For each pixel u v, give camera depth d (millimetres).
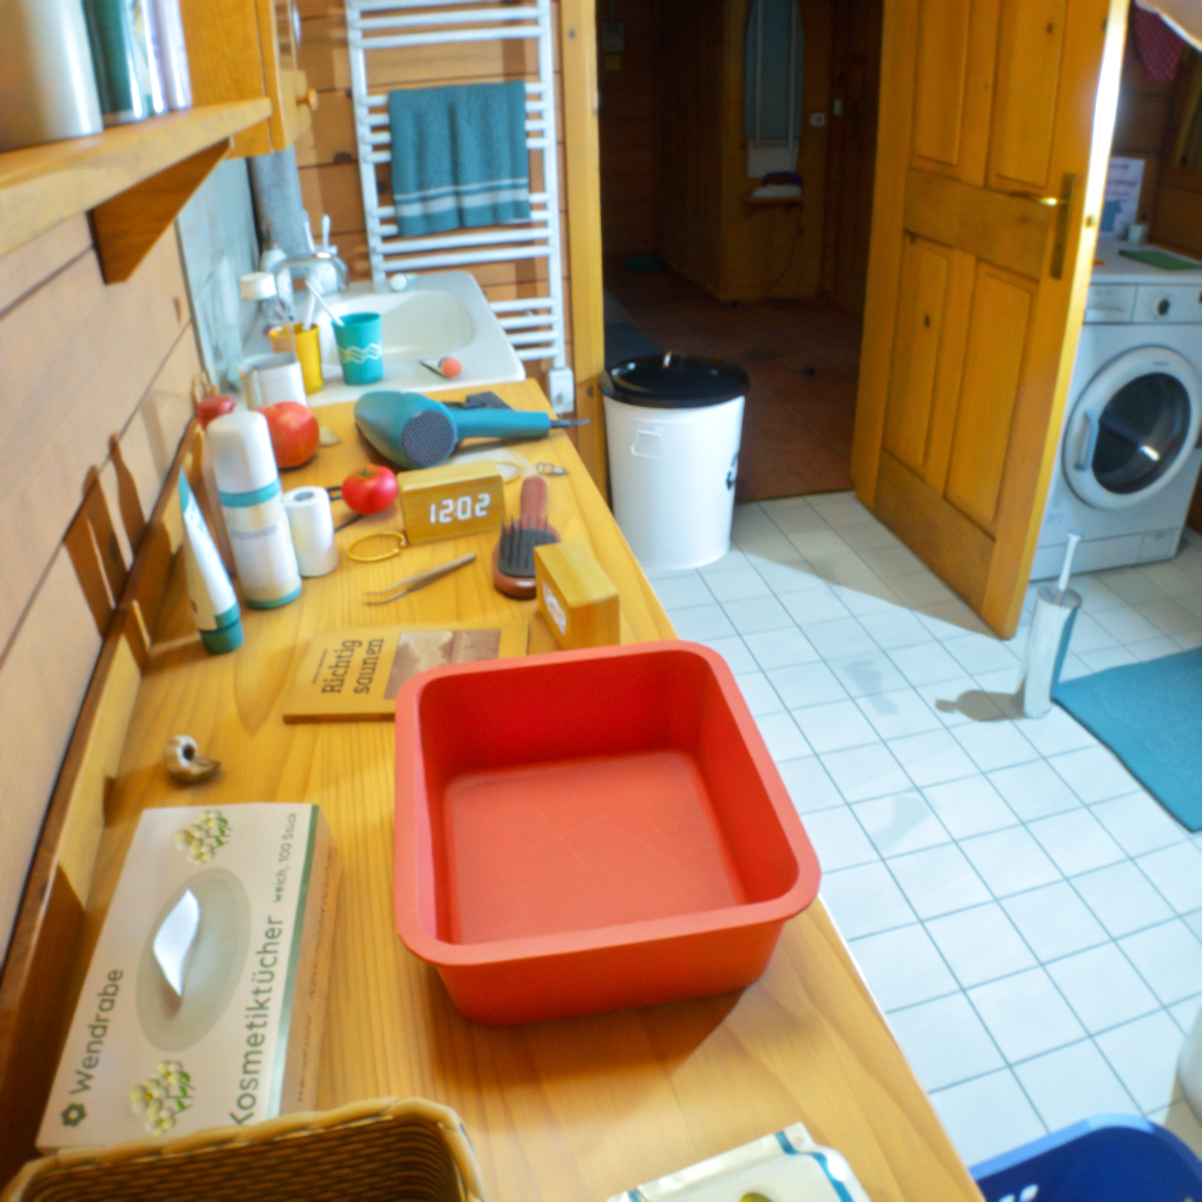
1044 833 1699
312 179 2089
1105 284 2010
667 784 633
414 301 1872
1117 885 1576
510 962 420
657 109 5368
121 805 627
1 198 198
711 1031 475
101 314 797
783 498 2920
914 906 1577
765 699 2084
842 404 3622
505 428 1115
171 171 772
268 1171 332
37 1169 305
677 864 572
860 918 1563
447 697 613
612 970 456
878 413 2667
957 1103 1254
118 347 847
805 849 470
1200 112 2260
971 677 2125
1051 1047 1316
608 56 5176
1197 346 2157
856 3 3966
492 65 2040
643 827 600
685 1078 452
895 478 2636
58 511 651
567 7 1989
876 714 2025
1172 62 1955
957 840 1702
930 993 1423
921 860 1665
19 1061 410
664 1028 478
